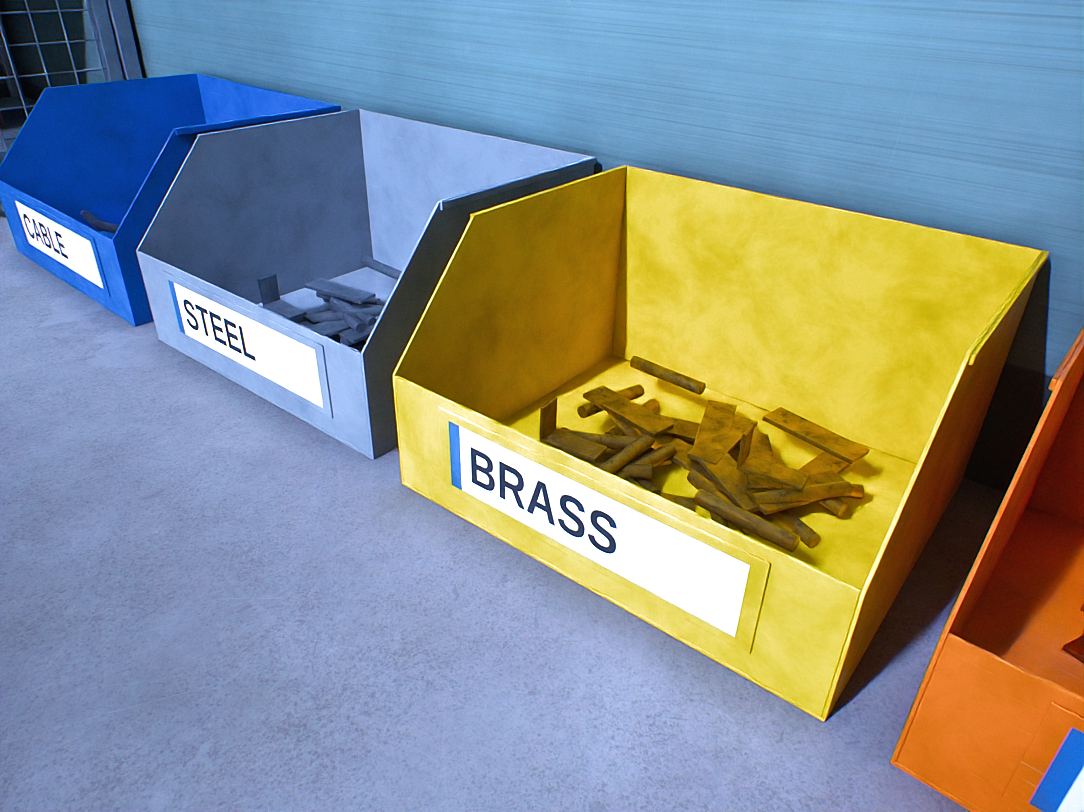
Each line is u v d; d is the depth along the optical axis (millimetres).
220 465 768
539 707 533
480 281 735
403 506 719
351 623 595
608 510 576
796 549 674
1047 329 681
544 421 725
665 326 919
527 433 824
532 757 500
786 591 504
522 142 959
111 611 600
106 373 924
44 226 1122
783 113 756
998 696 433
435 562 655
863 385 793
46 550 657
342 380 760
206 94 1381
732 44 762
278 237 1089
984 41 630
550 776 489
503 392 826
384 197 1162
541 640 584
